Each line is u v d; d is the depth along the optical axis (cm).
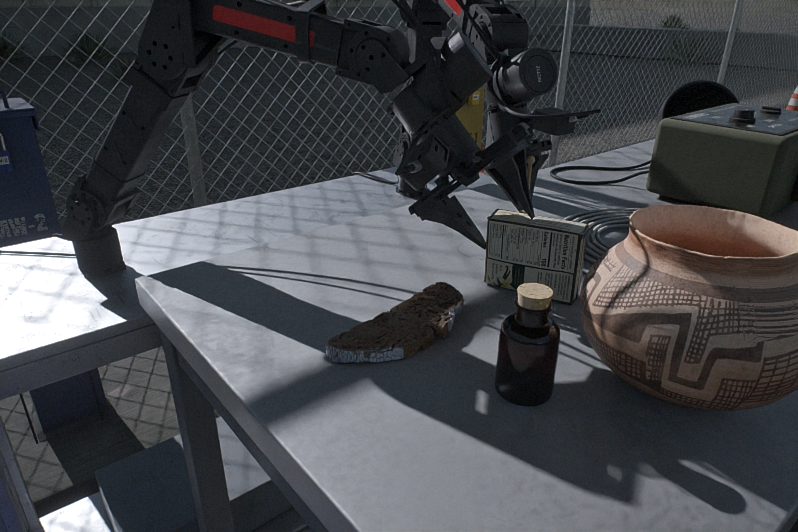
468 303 64.6
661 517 37.9
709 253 53.9
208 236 97.3
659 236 52.6
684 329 40.5
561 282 63.8
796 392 50.3
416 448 43.6
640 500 39.2
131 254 90.2
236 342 56.9
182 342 59.4
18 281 81.3
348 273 71.4
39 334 68.5
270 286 68.0
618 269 45.8
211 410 75.3
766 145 83.7
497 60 77.4
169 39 64.4
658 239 53.3
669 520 37.7
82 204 76.6
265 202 113.8
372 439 44.5
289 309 63.0
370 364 53.6
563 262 62.8
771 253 48.0
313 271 71.9
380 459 42.5
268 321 60.6
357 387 50.4
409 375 52.1
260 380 51.2
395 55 61.5
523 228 63.5
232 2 62.9
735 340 39.4
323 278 70.1
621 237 83.2
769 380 40.1
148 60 66.0
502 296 66.2
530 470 41.7
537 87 75.2
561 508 38.6
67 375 69.3
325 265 73.5
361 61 61.7
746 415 47.4
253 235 97.9
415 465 42.0
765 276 40.1
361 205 112.6
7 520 70.4
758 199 86.4
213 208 110.3
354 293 66.6
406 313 60.2
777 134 83.5
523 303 45.6
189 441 74.8
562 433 45.3
